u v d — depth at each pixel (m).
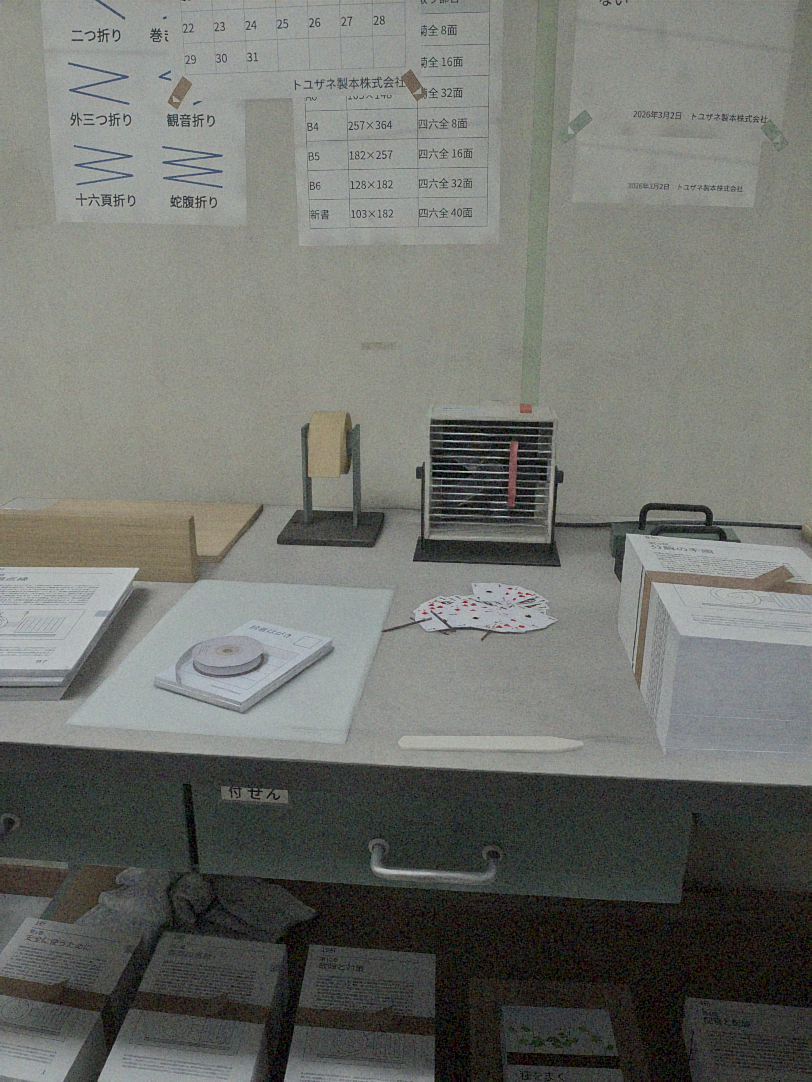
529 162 1.249
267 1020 1.181
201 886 1.485
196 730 0.775
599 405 1.353
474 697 0.836
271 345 1.367
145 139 1.281
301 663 0.877
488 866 0.769
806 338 1.294
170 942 1.295
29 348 1.402
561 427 1.370
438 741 0.754
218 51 1.233
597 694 0.843
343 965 1.261
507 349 1.338
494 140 1.242
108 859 0.833
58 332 1.389
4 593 0.977
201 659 0.847
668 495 1.390
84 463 1.458
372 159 1.264
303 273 1.327
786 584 0.829
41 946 1.285
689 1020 1.234
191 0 1.214
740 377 1.321
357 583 1.115
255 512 1.367
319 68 1.229
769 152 1.217
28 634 0.878
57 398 1.425
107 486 1.468
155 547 1.098
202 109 1.261
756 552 0.918
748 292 1.280
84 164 1.300
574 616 1.020
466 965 1.403
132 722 0.786
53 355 1.402
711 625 0.726
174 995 1.203
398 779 0.728
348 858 0.808
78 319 1.380
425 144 1.252
